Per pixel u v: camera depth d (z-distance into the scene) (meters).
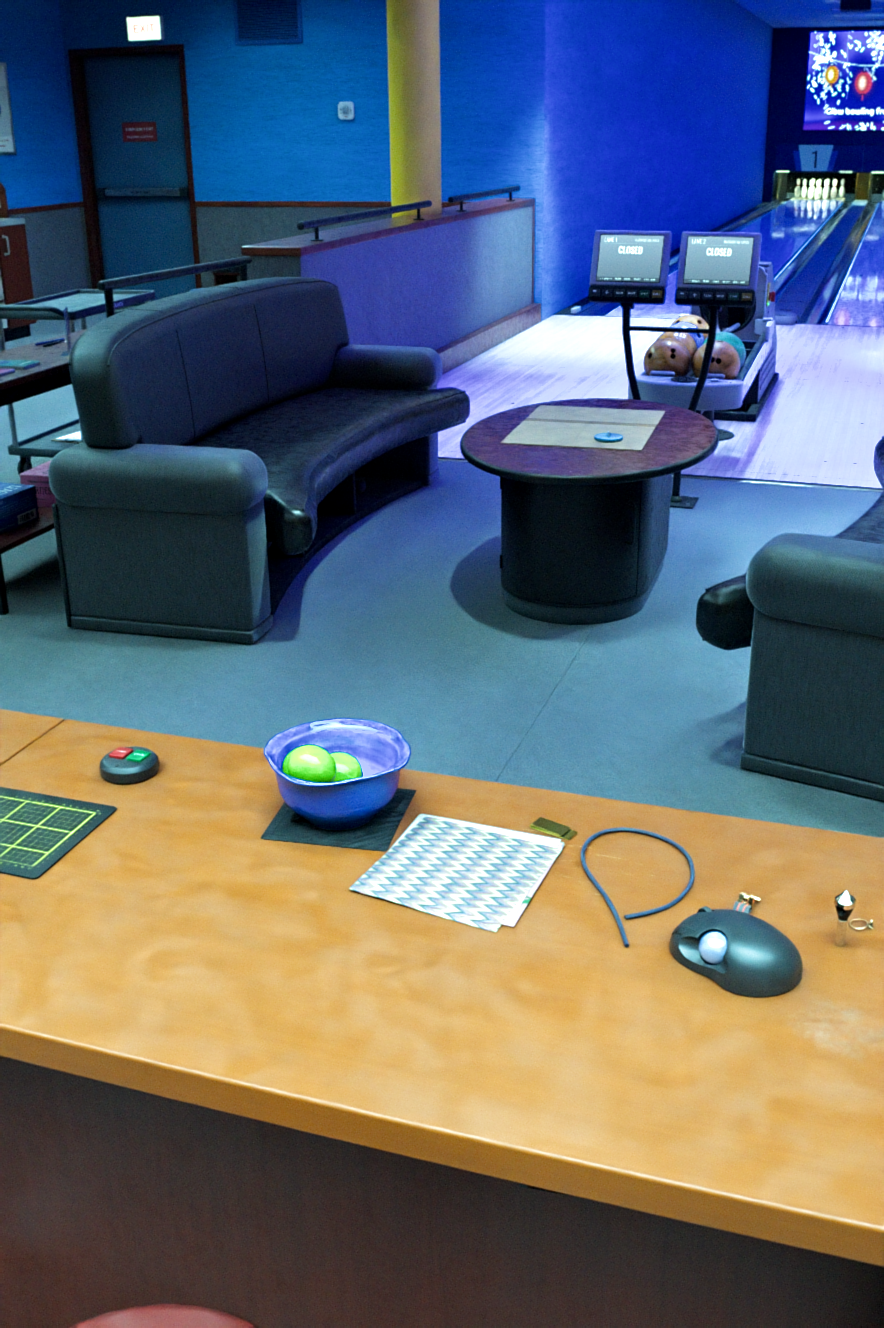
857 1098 1.124
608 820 1.583
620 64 12.272
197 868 1.492
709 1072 1.160
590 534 4.071
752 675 3.146
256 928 1.379
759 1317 1.357
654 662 3.902
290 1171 1.504
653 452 4.126
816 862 1.486
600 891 1.431
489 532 5.154
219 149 10.886
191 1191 1.574
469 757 3.336
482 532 5.155
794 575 2.961
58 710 3.635
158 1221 1.615
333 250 6.712
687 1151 1.070
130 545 4.039
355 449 4.854
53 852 1.523
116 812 1.616
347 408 5.246
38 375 4.349
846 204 25.838
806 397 7.554
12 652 4.043
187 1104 1.519
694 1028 1.217
